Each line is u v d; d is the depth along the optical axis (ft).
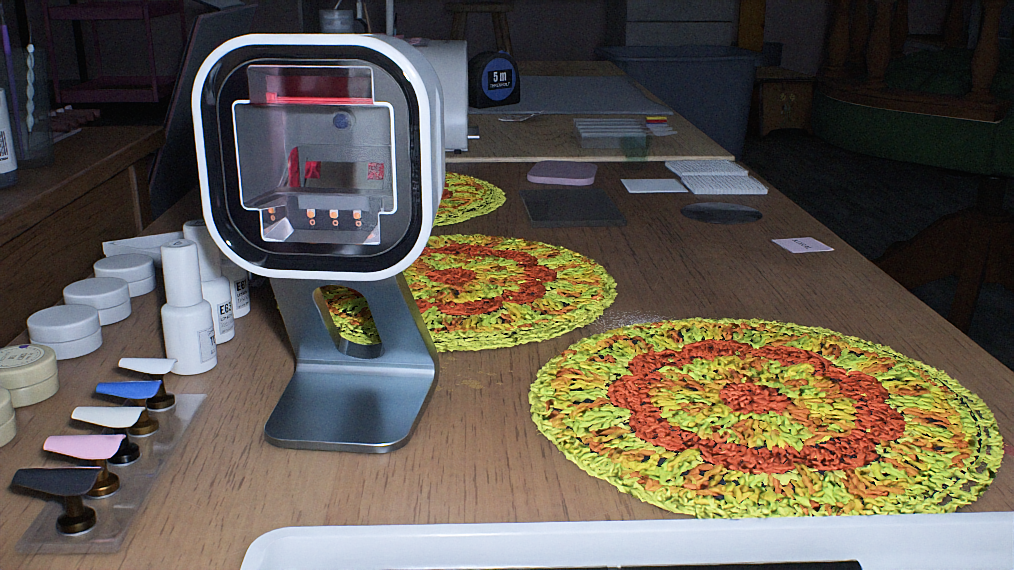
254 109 1.176
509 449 1.242
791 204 2.467
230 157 1.136
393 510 1.105
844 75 4.664
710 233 2.208
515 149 3.160
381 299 1.245
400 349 1.359
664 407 1.307
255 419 1.321
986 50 3.878
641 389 1.378
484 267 1.900
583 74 5.160
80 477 1.018
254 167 1.189
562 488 1.151
